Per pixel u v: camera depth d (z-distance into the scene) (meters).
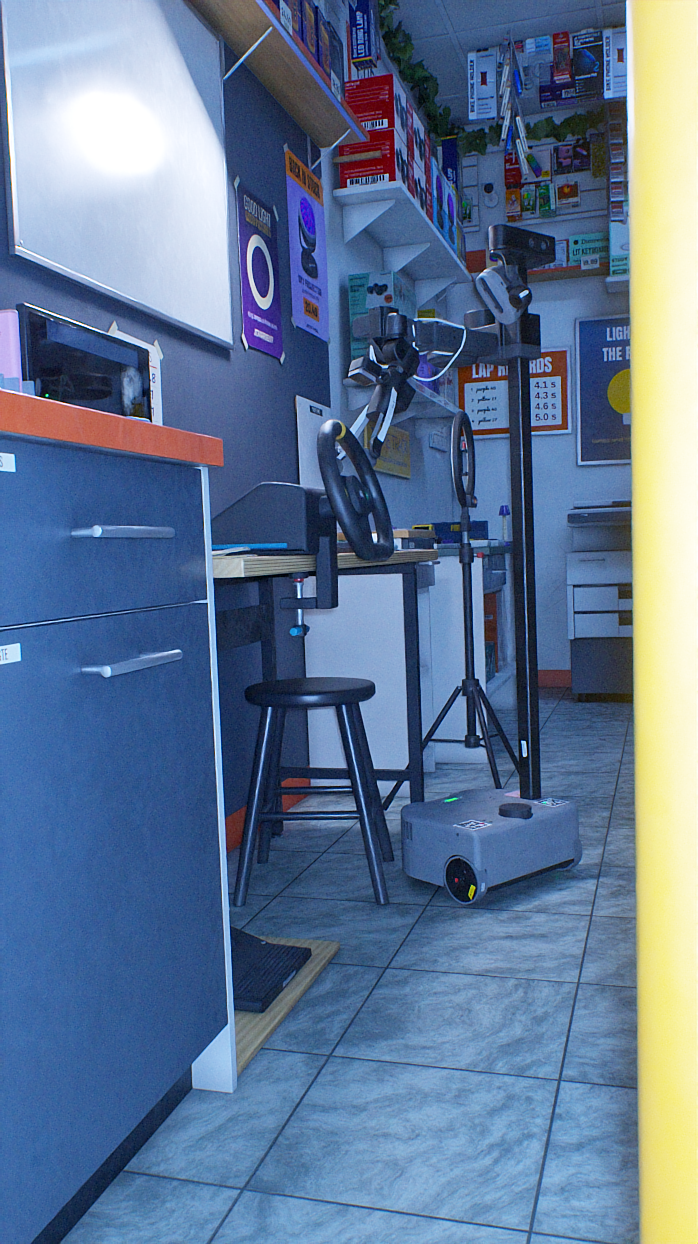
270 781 2.482
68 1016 1.066
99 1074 1.121
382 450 4.122
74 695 1.087
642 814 0.353
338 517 1.574
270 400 2.989
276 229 3.048
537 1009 1.684
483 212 5.396
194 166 2.497
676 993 0.339
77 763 1.091
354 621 3.172
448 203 4.421
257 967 1.811
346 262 3.744
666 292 0.326
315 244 3.396
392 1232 1.148
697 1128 0.336
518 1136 1.325
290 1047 1.588
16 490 0.996
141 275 2.232
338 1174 1.259
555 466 5.389
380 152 3.551
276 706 2.235
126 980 1.181
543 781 3.303
